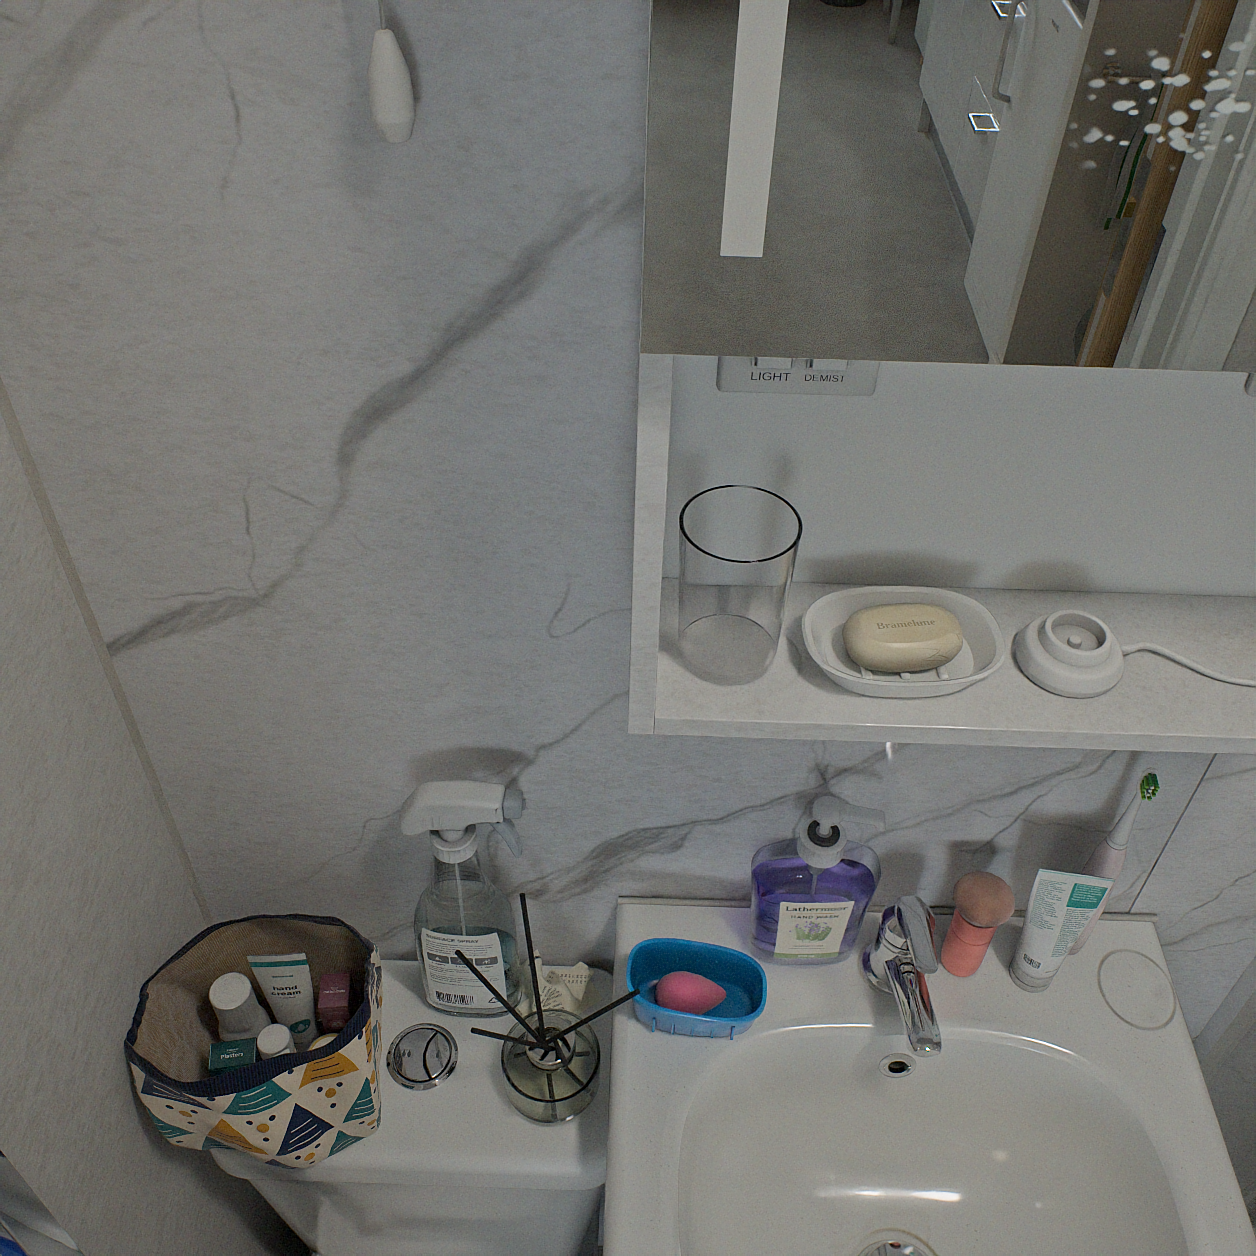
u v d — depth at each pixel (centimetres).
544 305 64.8
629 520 74.8
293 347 67.0
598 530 75.4
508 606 80.1
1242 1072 121.6
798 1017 95.5
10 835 72.6
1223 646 73.3
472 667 84.2
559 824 96.4
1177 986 110.7
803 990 97.2
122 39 56.0
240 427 70.8
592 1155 97.3
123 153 59.7
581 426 70.1
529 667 84.1
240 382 68.7
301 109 58.0
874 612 70.7
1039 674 70.1
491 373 67.8
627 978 92.1
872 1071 97.6
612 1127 89.5
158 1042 93.1
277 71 56.8
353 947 98.6
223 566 78.4
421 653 83.4
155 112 58.3
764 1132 98.6
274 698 87.0
